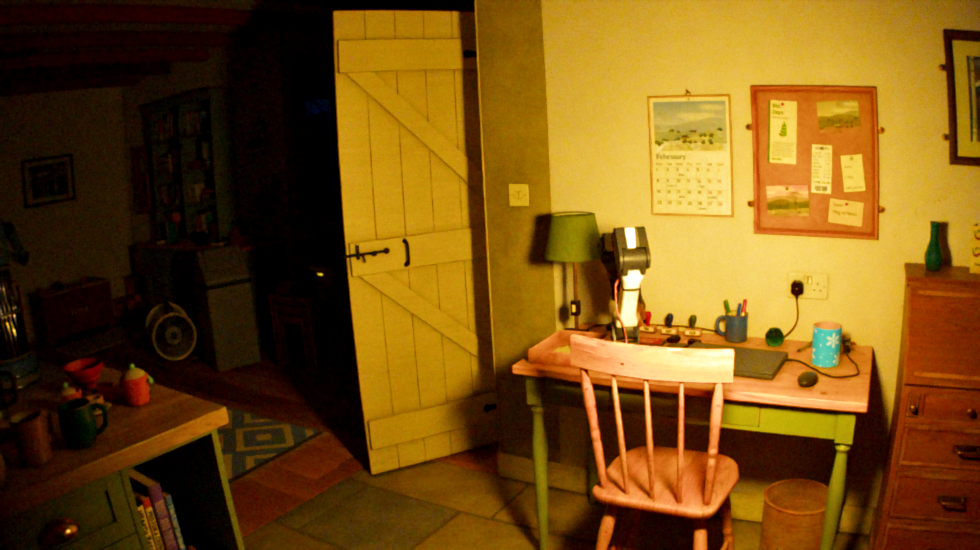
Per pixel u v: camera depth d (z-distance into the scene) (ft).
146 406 4.742
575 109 8.351
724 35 7.256
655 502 6.105
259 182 17.573
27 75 14.412
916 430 5.599
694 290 8.074
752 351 6.993
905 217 6.664
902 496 5.754
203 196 17.852
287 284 14.831
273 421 12.209
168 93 19.114
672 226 8.056
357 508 9.120
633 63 7.863
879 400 7.167
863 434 7.328
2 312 13.130
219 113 17.222
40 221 18.293
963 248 6.373
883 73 6.458
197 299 15.388
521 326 9.344
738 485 8.250
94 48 14.117
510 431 9.786
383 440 10.009
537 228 8.931
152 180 19.877
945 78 6.106
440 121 9.791
